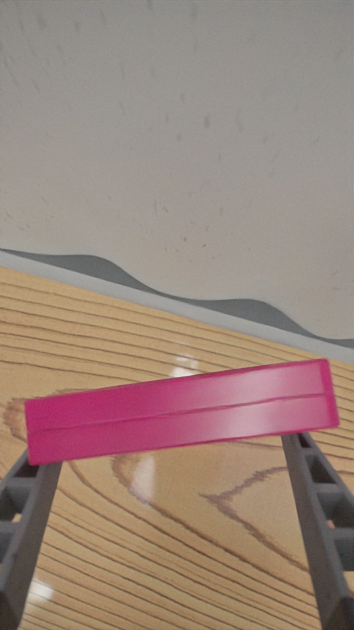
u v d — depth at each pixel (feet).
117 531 1.099
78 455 0.398
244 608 1.068
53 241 1.129
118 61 0.397
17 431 1.143
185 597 1.072
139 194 0.656
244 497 1.115
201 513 1.108
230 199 0.572
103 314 1.202
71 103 0.506
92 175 0.682
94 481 1.121
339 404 1.159
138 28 0.349
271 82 0.355
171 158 0.516
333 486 0.419
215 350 1.184
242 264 0.870
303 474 0.431
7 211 0.937
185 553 1.090
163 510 1.109
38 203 0.901
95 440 0.398
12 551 0.351
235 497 1.115
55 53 0.431
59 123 0.572
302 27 0.300
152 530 1.100
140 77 0.404
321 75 0.345
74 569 1.083
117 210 0.770
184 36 0.335
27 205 0.908
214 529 1.101
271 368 0.387
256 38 0.315
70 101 0.503
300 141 0.437
